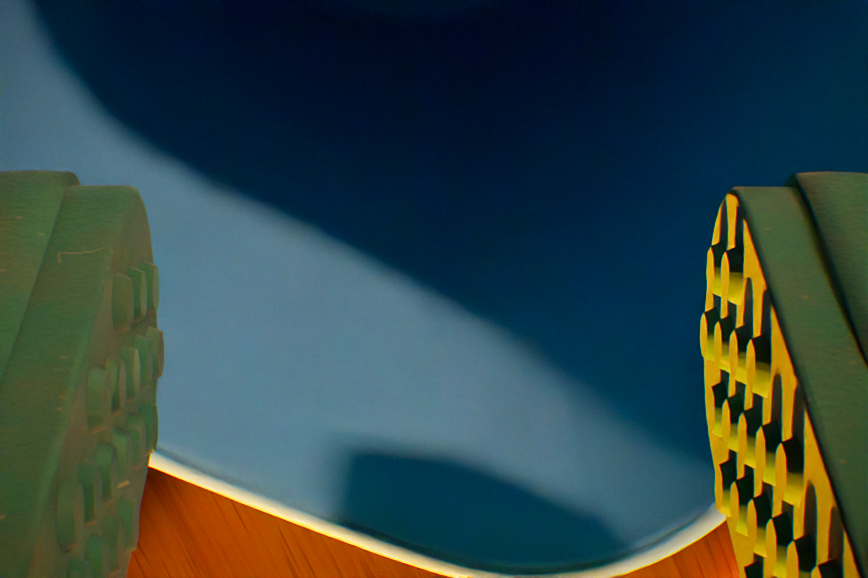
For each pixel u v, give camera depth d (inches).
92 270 3.51
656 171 6.16
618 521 4.98
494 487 5.18
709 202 5.67
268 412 5.08
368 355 5.60
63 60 5.79
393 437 5.25
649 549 4.87
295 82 7.21
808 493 3.13
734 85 5.84
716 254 3.94
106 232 3.64
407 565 9.44
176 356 5.11
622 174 6.37
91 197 3.77
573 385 5.57
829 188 3.76
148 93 6.31
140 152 5.97
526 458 5.31
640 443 5.20
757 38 5.80
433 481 5.13
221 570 9.43
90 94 5.91
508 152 6.98
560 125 6.97
